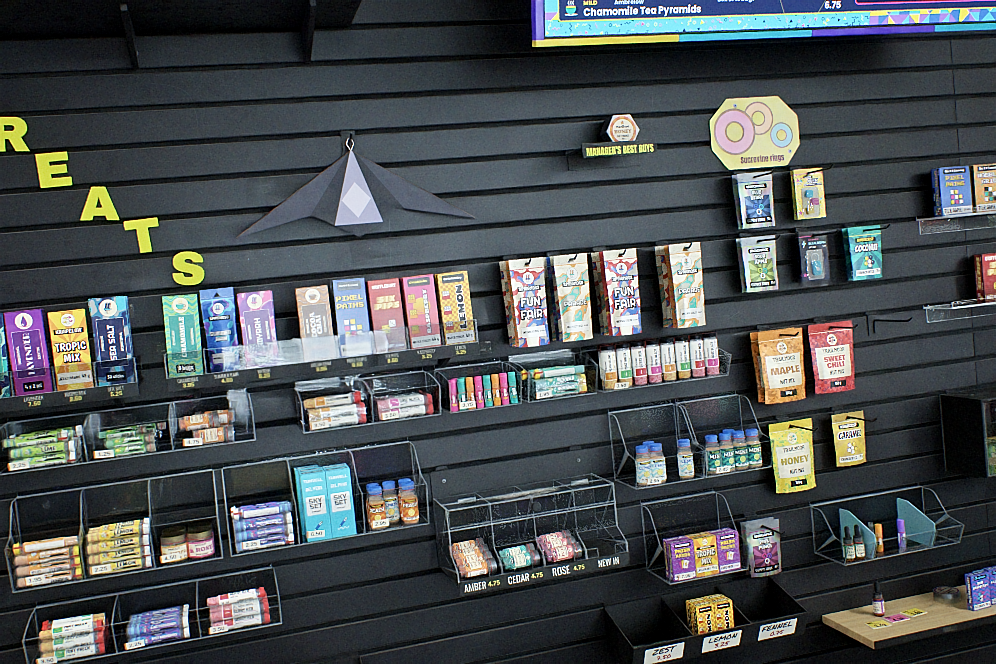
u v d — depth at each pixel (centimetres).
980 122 265.7
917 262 261.2
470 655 231.4
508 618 233.6
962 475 268.4
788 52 249.8
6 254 203.3
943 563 265.6
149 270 210.7
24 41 203.3
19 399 189.0
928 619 245.7
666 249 232.3
